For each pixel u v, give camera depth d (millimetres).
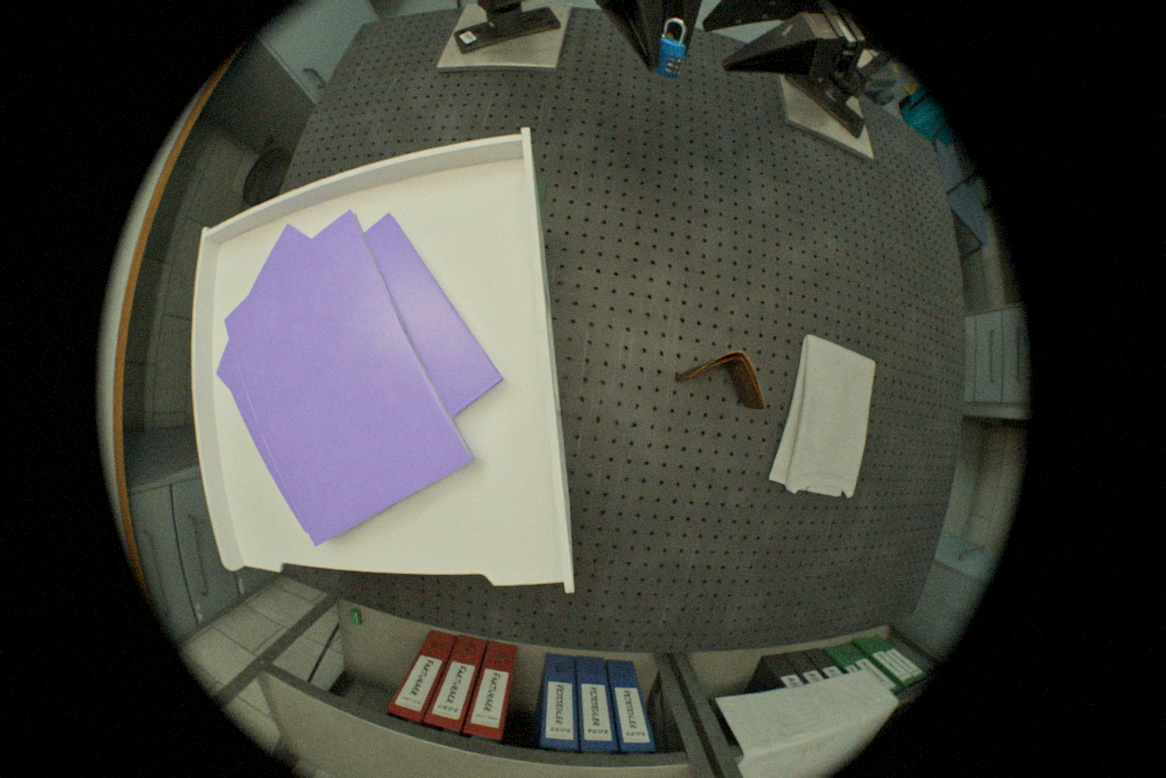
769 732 483
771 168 517
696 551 524
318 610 701
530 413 295
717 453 517
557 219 517
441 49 517
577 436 529
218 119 837
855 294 517
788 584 517
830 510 517
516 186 295
